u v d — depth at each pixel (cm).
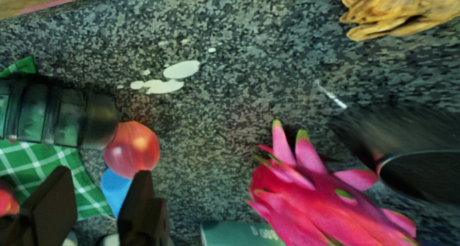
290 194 34.4
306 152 35.6
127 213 11.8
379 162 32.0
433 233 43.7
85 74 34.8
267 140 38.9
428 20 27.7
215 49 32.0
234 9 29.4
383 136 32.2
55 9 32.0
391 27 27.7
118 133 34.8
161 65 33.5
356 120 34.1
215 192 45.5
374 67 32.2
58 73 34.9
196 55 32.5
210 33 31.0
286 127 37.5
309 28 30.1
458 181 35.2
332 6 28.9
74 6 31.1
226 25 30.4
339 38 30.6
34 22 31.4
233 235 47.4
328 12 29.2
